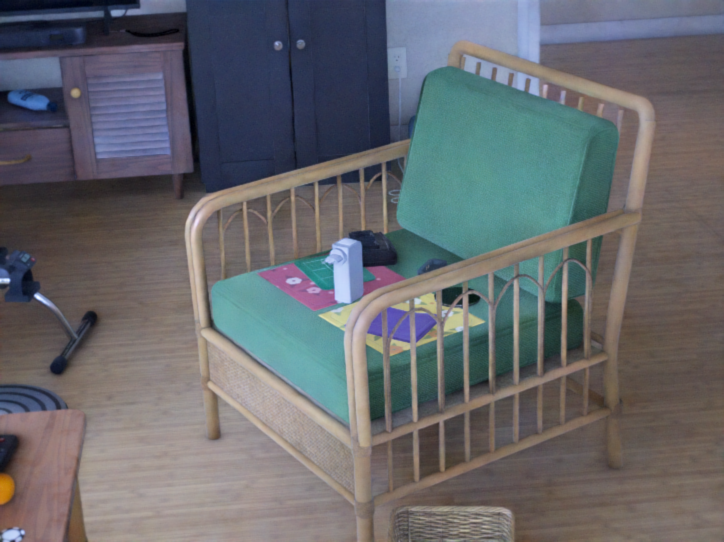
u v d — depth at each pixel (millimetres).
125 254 4497
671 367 3669
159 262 4428
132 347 3897
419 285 2736
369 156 3406
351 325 2707
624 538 2989
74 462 2501
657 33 6615
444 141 3321
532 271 3070
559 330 3063
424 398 2912
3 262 3823
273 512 3130
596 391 3569
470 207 3241
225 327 3223
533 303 3069
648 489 3155
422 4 5133
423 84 3393
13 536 2293
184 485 3245
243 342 3162
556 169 3016
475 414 3488
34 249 4564
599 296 4076
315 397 2932
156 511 3152
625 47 6481
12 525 2328
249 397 3194
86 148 4766
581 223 2962
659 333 3848
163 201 4914
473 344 2940
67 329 3879
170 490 3228
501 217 3155
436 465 3281
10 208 4910
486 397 2948
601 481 3192
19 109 4871
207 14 4676
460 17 5164
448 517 2899
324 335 2968
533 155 3075
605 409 3164
